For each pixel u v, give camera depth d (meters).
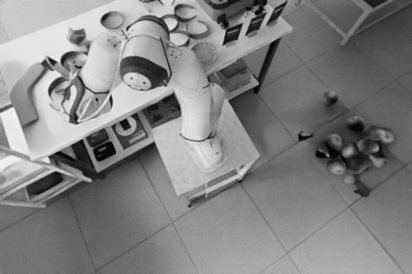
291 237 1.600
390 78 2.097
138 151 1.714
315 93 2.045
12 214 1.680
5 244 1.606
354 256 1.553
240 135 1.170
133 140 1.676
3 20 2.418
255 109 1.989
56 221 1.658
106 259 1.561
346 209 1.668
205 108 0.731
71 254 1.576
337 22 2.368
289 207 1.677
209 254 1.566
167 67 0.575
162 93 1.187
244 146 1.147
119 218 1.660
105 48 0.564
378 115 1.955
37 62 1.255
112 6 1.435
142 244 1.594
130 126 1.719
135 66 0.517
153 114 1.764
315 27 2.345
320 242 1.587
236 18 1.386
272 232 1.614
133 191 1.733
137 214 1.670
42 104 1.170
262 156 1.827
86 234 1.622
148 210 1.680
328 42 2.268
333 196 1.703
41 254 1.579
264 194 1.714
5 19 2.423
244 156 1.127
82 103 0.730
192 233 1.617
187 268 1.535
